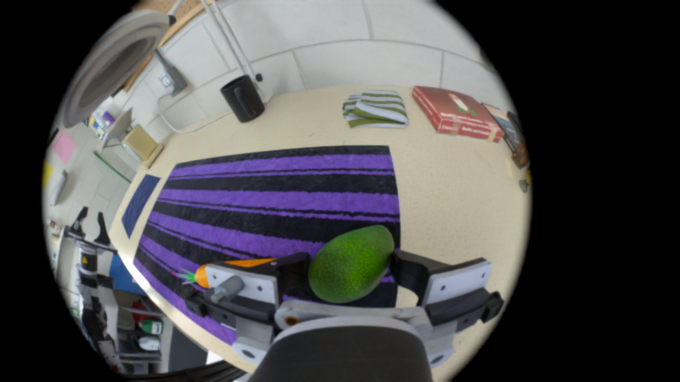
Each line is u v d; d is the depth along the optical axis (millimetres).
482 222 105
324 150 245
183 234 254
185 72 394
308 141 273
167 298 195
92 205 816
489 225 97
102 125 500
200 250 224
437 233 133
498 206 96
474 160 143
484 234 98
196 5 171
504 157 106
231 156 319
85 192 734
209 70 392
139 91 449
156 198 371
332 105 313
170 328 995
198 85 446
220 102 509
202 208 269
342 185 204
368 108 223
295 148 268
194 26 244
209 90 465
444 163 166
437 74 225
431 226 140
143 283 233
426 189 163
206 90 465
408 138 209
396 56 246
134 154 499
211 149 378
